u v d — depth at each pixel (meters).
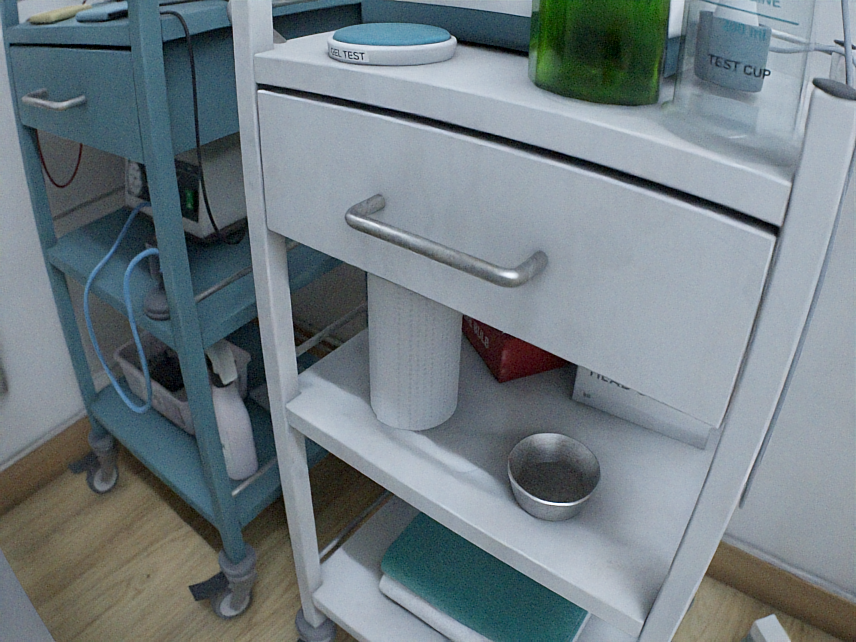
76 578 1.012
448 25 0.479
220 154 0.881
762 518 0.939
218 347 0.863
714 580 1.034
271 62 0.455
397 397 0.595
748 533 0.967
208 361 0.926
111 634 0.930
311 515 0.744
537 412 0.636
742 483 0.340
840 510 0.836
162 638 0.936
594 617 0.772
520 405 0.644
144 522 1.133
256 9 0.452
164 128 0.603
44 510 1.131
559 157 0.351
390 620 0.774
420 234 0.431
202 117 0.669
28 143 0.841
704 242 0.305
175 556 1.076
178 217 0.656
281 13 0.676
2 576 0.399
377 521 0.908
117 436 1.045
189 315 0.712
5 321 1.025
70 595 0.980
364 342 0.730
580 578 0.474
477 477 0.564
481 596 0.707
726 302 0.309
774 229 0.286
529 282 0.389
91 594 0.989
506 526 0.518
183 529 1.128
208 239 0.911
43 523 1.104
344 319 0.693
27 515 1.115
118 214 1.028
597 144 0.323
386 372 0.587
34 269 1.049
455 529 0.538
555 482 0.553
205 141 0.684
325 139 0.452
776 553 0.942
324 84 0.431
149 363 1.200
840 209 0.383
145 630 0.945
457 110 0.371
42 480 1.173
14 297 1.029
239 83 0.487
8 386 1.065
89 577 1.017
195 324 0.724
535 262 0.364
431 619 0.744
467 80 0.382
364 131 0.425
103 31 0.581
